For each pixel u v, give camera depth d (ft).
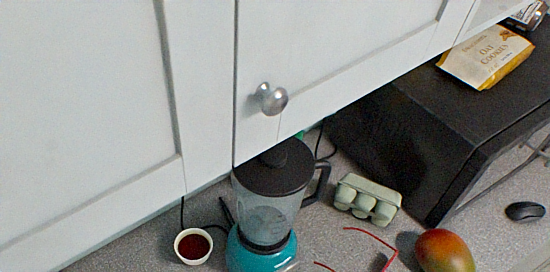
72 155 1.366
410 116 3.226
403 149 3.445
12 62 1.052
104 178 1.524
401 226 3.718
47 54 1.087
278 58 1.558
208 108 1.534
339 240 3.661
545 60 3.301
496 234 3.663
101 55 1.176
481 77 3.066
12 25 0.992
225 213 3.787
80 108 1.258
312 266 3.545
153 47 1.253
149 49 1.250
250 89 1.591
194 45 1.299
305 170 2.504
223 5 1.256
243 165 2.529
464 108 3.068
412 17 1.914
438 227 3.634
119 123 1.384
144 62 1.272
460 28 2.185
